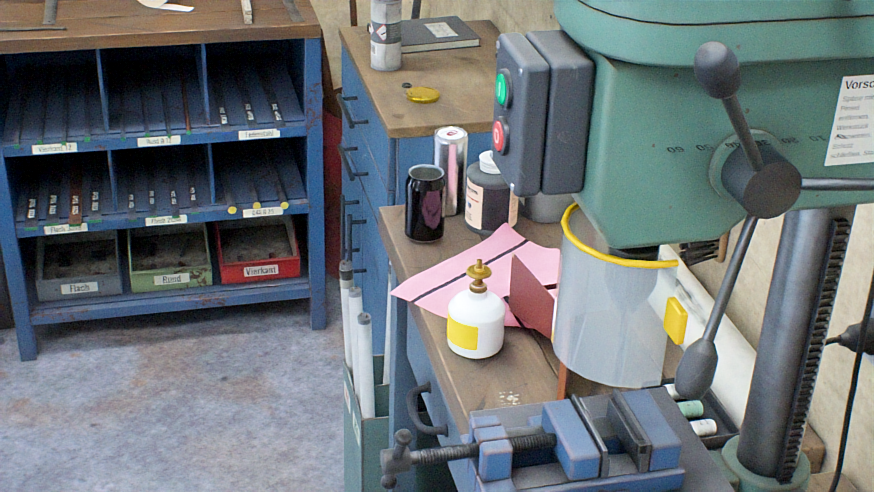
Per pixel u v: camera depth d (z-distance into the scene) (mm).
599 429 1131
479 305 1643
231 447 2832
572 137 895
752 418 1131
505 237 1964
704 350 886
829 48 854
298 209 3081
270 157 3250
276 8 2933
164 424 2898
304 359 3152
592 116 891
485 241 1955
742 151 892
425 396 1910
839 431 1505
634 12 820
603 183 897
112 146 2875
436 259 1903
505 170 927
